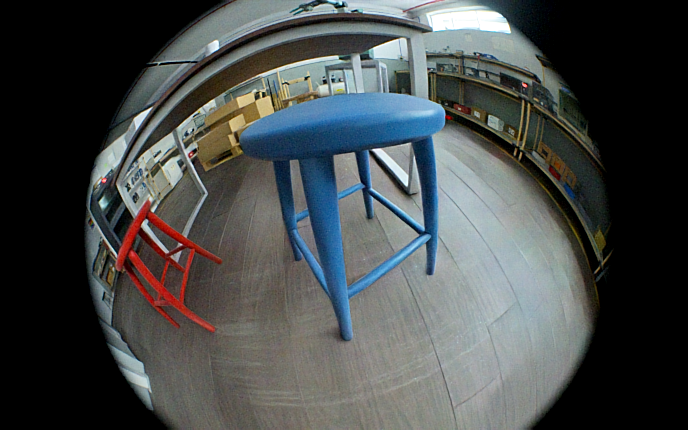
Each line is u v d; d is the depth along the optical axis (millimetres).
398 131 115
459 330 360
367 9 860
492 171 831
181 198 1295
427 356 337
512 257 452
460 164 884
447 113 2056
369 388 305
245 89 2008
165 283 553
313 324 436
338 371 345
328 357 372
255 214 778
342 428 223
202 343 372
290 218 405
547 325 213
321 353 380
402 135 119
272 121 166
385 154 941
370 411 258
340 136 112
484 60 721
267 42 172
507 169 858
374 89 2723
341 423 236
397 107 128
